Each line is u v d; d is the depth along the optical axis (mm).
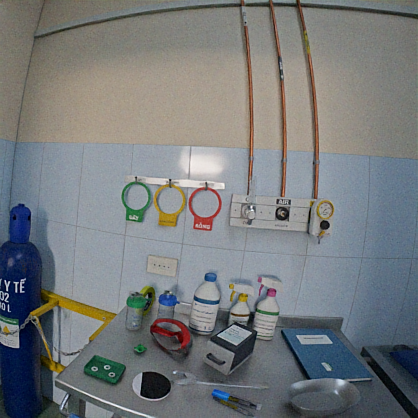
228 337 584
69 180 1179
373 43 677
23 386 916
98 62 1187
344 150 725
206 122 956
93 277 1080
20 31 1280
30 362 953
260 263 815
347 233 690
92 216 1112
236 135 905
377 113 670
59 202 1190
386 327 553
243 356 559
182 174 974
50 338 1143
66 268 1141
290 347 589
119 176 1080
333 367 437
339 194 720
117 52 1151
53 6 1377
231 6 946
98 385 481
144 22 1110
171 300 787
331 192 734
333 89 754
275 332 700
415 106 593
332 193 732
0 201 1261
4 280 949
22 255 991
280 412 349
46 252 1196
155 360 597
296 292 742
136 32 1122
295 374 465
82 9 1277
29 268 990
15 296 947
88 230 1113
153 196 1012
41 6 1407
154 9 1070
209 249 900
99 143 1135
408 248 566
